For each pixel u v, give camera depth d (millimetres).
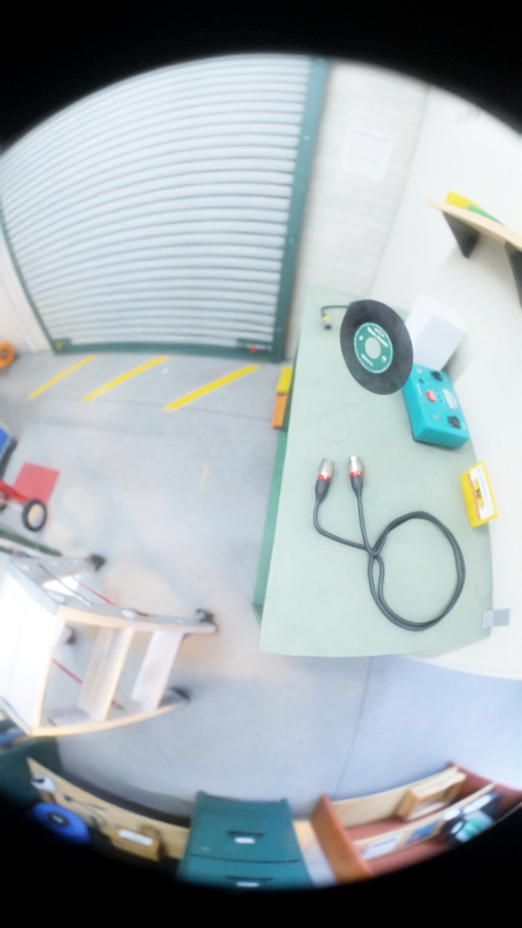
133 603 1016
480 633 271
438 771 534
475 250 337
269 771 657
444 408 410
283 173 632
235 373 1685
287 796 557
